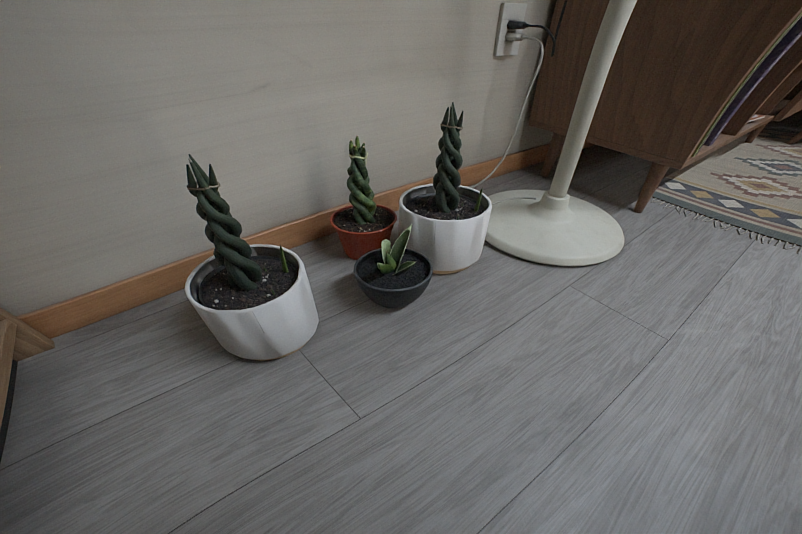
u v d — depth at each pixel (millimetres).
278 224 700
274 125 568
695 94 629
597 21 685
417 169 834
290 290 442
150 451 397
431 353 526
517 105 898
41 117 385
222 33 437
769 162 1168
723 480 369
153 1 381
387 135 720
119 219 508
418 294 561
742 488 363
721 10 558
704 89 616
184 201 556
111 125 429
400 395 469
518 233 730
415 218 590
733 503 353
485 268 687
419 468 387
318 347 536
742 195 949
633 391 460
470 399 462
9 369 406
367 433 423
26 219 434
